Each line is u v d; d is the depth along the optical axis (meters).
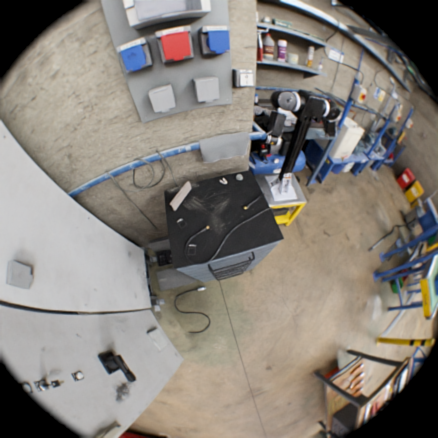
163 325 1.132
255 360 0.921
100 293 0.569
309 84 0.959
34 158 0.317
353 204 1.519
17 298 0.135
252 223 0.598
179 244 0.583
